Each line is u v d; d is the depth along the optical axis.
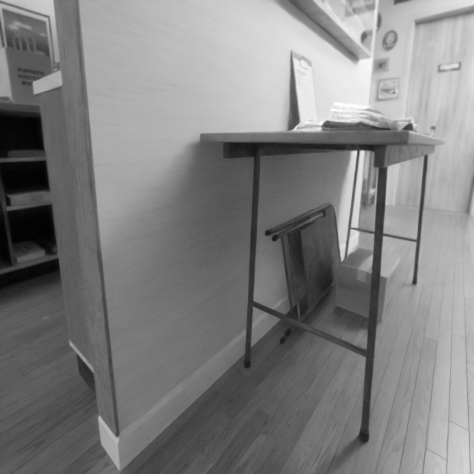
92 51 0.629
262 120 1.193
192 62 0.858
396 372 1.183
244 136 0.786
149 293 0.840
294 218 1.526
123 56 0.686
